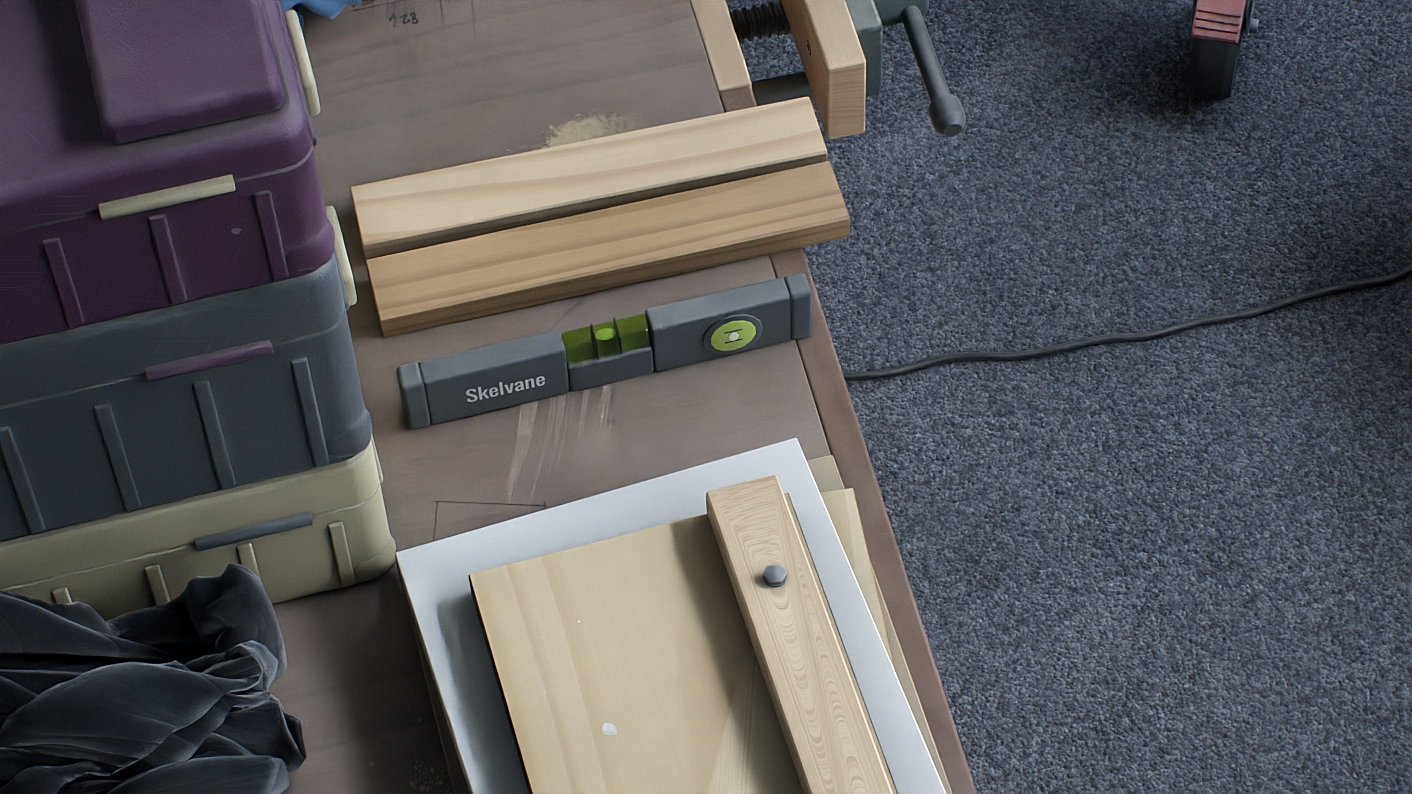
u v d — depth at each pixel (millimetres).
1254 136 3121
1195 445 2914
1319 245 3042
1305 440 2914
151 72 1430
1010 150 3120
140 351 1521
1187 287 3018
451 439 1778
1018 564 2846
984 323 3001
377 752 1666
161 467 1596
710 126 1878
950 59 3190
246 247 1483
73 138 1432
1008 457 2913
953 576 2841
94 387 1533
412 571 1679
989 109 3151
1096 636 2801
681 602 1642
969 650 2797
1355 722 2744
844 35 1942
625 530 1690
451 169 1865
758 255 1843
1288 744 2734
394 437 1780
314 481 1639
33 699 1568
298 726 1633
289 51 1464
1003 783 2721
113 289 1481
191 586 1626
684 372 1800
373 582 1726
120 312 1495
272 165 1444
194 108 1421
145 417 1562
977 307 3012
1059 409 2942
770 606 1616
